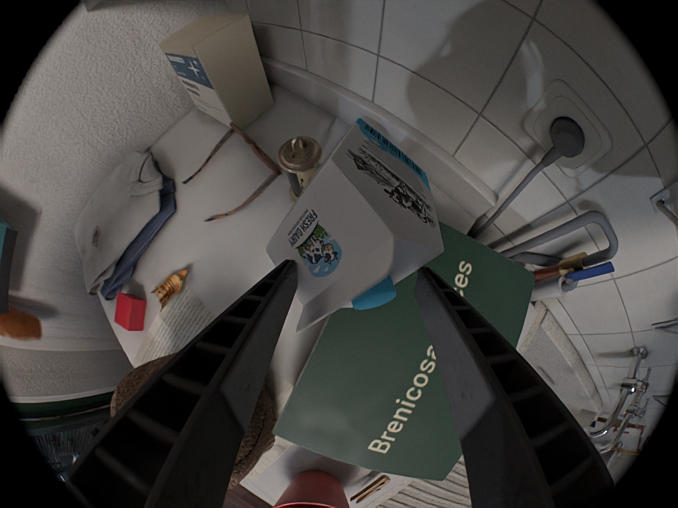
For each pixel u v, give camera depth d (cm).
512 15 8.0
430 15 13.9
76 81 11.3
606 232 12.8
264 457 26.1
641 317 11.3
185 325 30.8
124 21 10.7
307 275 10.4
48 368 21.4
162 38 21.4
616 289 16.3
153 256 33.4
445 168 30.6
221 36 20.1
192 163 37.3
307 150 25.5
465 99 21.0
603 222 12.8
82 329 42.6
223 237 33.9
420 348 19.7
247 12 25.9
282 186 35.6
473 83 18.3
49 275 25.0
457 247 21.8
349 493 24.3
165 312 31.2
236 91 30.8
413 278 21.2
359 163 9.1
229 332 6.0
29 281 17.3
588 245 18.9
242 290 32.1
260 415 21.3
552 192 20.2
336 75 32.0
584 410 31.7
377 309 20.6
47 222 20.7
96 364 47.5
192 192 35.9
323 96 35.9
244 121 37.5
